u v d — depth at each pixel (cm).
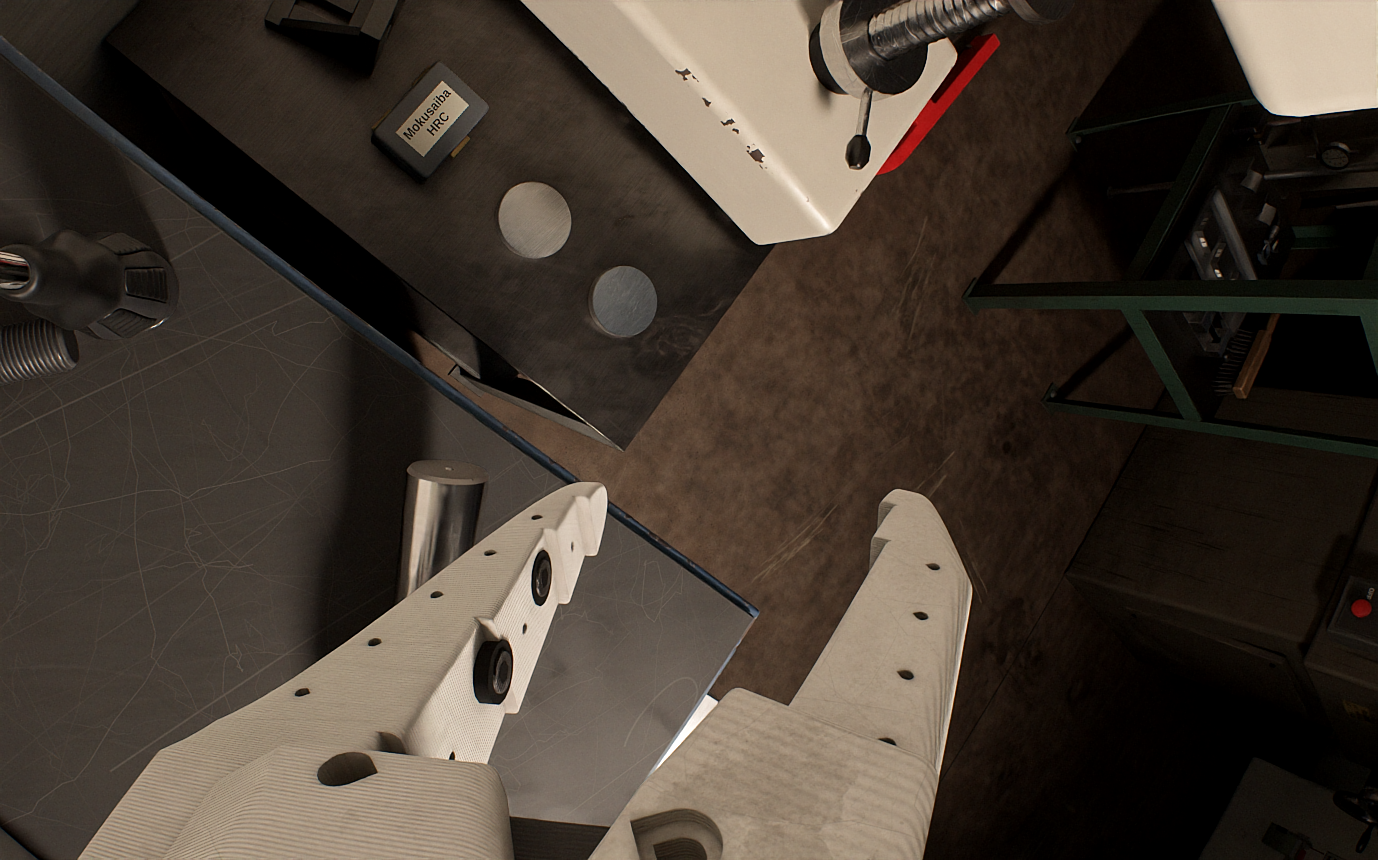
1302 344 259.7
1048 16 39.8
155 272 17.5
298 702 7.4
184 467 21.8
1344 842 242.2
